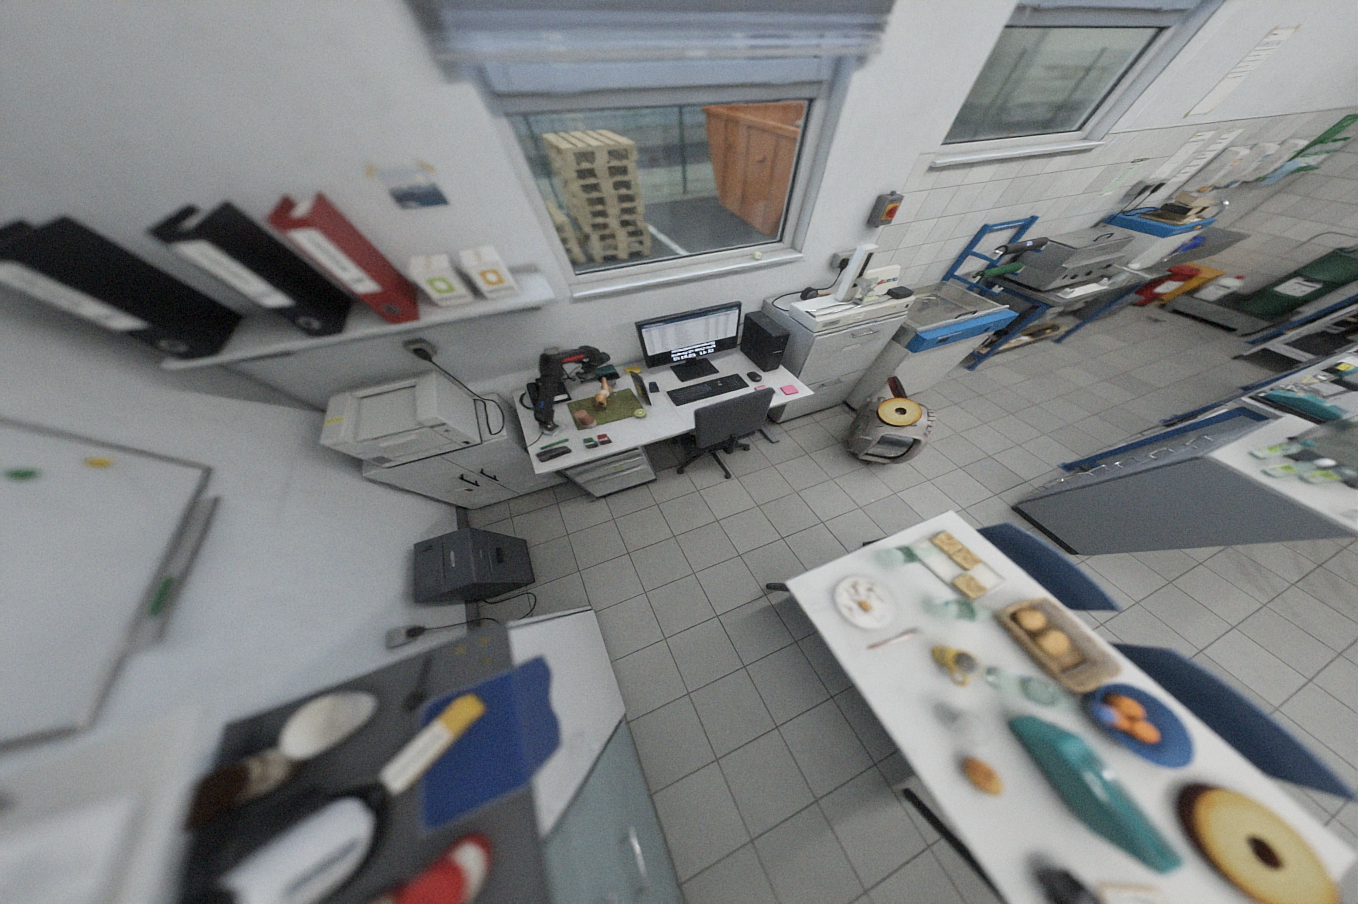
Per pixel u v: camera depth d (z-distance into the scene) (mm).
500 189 955
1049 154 1577
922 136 1271
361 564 1193
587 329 1511
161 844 385
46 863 330
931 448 2273
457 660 814
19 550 589
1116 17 1208
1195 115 1698
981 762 766
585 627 1401
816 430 2388
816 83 1059
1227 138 1957
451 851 593
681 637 1556
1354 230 2690
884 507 1985
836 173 1279
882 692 883
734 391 1660
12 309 737
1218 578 1708
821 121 1162
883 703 868
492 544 1517
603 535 1885
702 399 1624
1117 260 2157
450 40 694
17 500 613
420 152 833
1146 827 635
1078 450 2252
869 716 1367
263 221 841
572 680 1087
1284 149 2209
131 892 356
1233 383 2680
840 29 896
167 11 576
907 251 1826
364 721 739
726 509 1985
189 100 658
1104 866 694
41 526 622
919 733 830
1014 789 766
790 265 1610
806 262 1630
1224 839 688
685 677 1457
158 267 837
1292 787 1228
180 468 852
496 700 760
